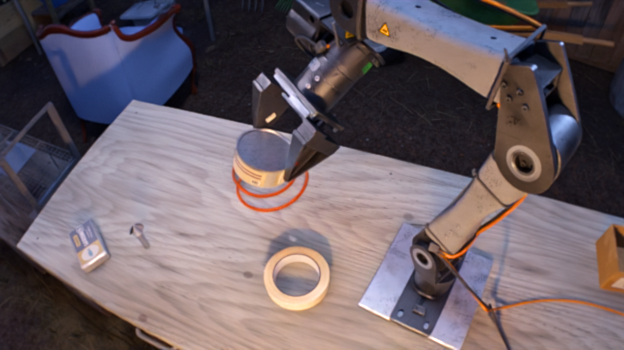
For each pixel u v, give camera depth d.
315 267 0.675
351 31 0.439
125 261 0.695
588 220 0.709
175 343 0.590
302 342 0.593
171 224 0.751
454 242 0.486
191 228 0.744
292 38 2.795
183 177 0.831
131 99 1.825
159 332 0.602
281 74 0.517
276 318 0.622
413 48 0.375
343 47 0.482
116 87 1.736
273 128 2.158
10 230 1.224
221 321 0.619
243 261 0.695
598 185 1.800
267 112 0.569
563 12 2.390
